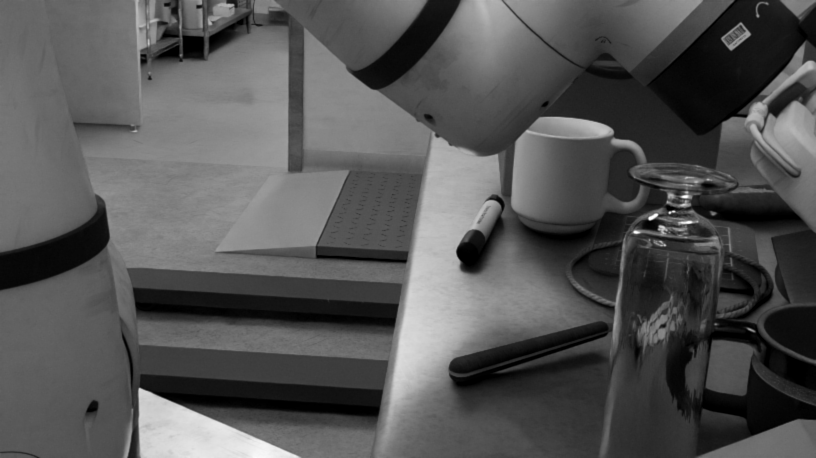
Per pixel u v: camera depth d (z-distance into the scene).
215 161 4.641
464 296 0.754
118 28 5.064
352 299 2.925
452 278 0.788
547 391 0.615
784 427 0.438
